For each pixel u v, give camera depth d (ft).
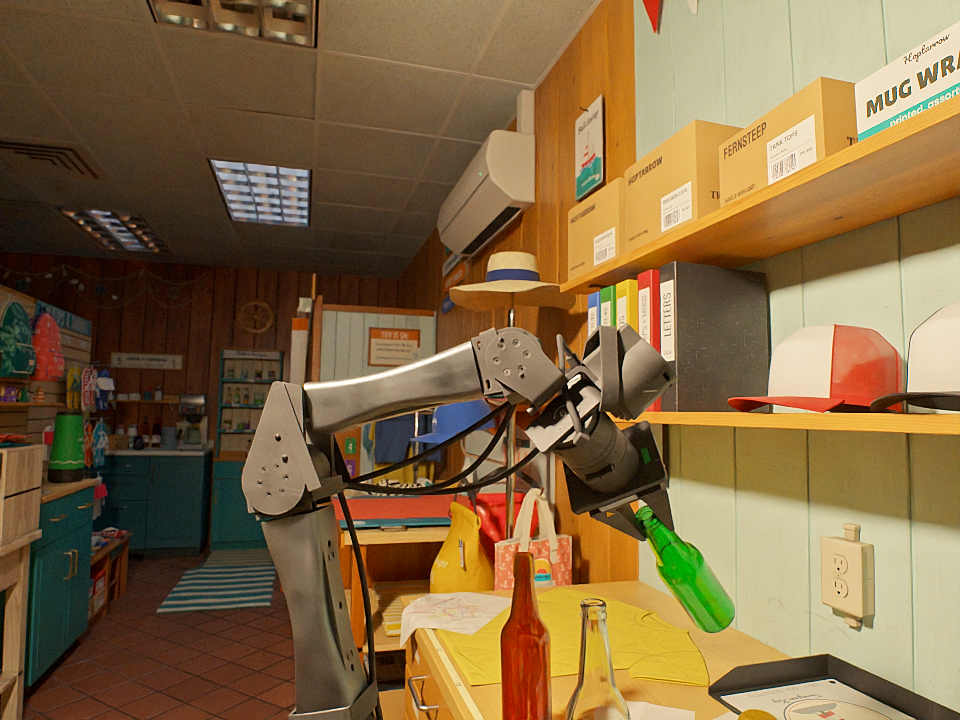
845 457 3.402
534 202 8.398
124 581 13.504
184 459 17.162
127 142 10.443
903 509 3.044
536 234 8.317
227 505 18.106
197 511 17.144
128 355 18.605
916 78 2.256
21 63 7.949
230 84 8.557
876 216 3.140
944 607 2.807
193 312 19.287
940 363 2.199
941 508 2.851
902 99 2.315
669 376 1.787
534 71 8.110
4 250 17.889
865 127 2.484
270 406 1.884
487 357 1.819
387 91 8.702
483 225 9.562
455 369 1.843
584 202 5.080
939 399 2.545
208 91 8.739
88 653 10.189
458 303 6.582
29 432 10.765
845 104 2.737
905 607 3.001
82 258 18.510
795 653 3.669
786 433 3.838
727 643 3.907
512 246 9.295
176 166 11.489
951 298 2.849
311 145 10.526
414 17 7.014
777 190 2.879
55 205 13.742
